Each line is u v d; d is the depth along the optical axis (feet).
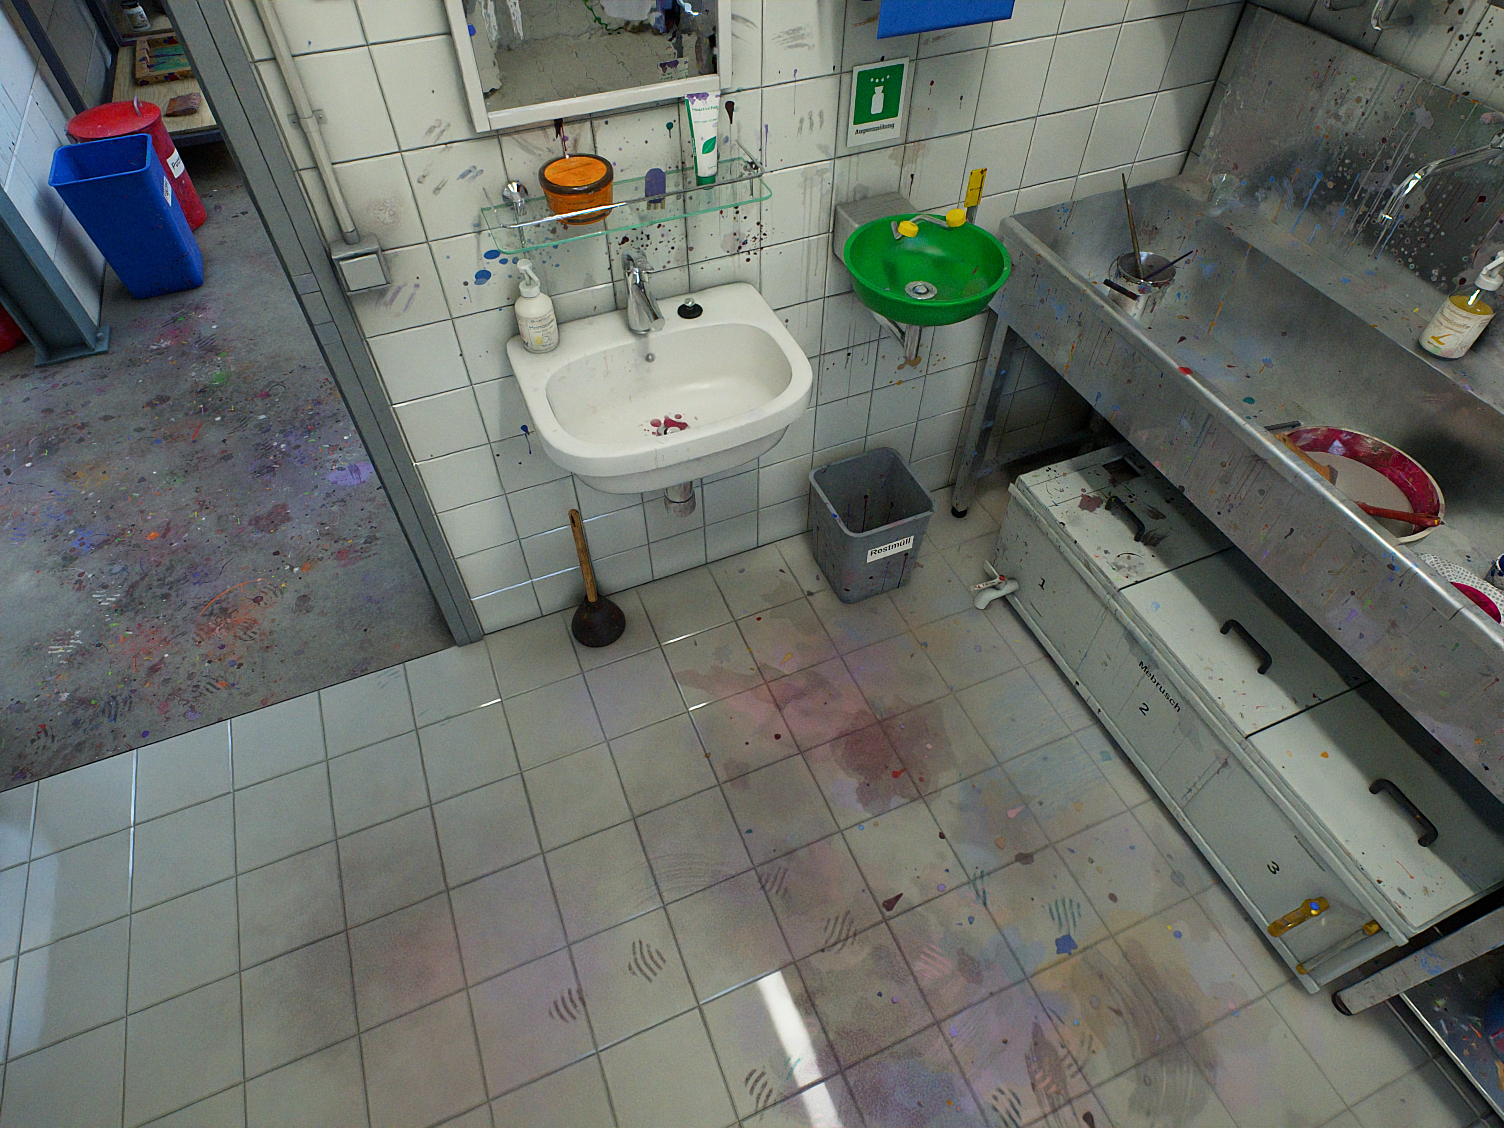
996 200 6.090
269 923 5.751
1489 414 4.719
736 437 4.840
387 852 6.057
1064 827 6.162
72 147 9.784
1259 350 5.938
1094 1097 5.105
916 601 7.457
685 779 6.403
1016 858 6.022
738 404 5.569
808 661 7.066
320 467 8.534
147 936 5.700
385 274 4.633
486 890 5.887
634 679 6.959
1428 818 4.864
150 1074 5.191
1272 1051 5.256
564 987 5.495
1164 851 6.049
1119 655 6.118
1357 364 5.324
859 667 7.028
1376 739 5.181
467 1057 5.245
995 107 5.549
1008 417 7.947
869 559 6.953
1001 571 7.273
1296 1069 5.195
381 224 4.579
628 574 7.406
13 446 8.739
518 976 5.537
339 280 4.705
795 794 6.326
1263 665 5.427
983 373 7.361
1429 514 4.672
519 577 6.903
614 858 6.026
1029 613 7.060
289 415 9.034
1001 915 5.773
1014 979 5.519
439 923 5.749
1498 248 4.745
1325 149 5.457
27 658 7.101
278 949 5.645
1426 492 4.869
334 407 9.114
